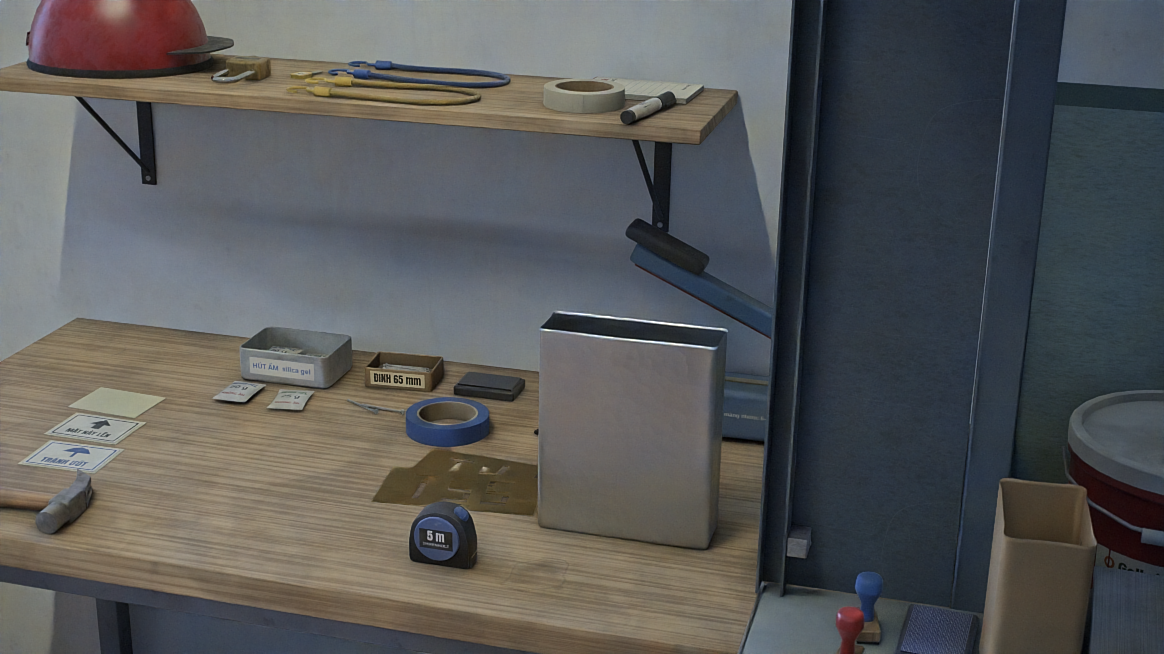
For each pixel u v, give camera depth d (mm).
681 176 2214
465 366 2378
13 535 1838
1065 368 2157
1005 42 1342
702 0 2128
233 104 2071
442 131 2286
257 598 1766
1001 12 1335
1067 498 1389
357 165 2339
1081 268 2108
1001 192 1389
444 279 2360
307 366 2271
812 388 1486
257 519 1890
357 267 2392
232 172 2397
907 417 1470
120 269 2504
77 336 2468
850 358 1467
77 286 2536
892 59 1371
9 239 2541
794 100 1404
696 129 1920
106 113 2422
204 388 2276
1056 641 1307
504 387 2256
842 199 1422
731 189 2201
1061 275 2118
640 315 2296
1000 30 1340
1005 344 1431
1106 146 2050
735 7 2119
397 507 1928
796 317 1467
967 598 1520
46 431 2121
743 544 1853
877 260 1431
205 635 2691
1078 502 1386
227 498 1942
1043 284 2128
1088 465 1927
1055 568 1287
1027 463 2213
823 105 1399
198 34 2208
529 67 2222
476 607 1704
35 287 2558
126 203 2463
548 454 1848
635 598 1729
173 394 2253
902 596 1529
